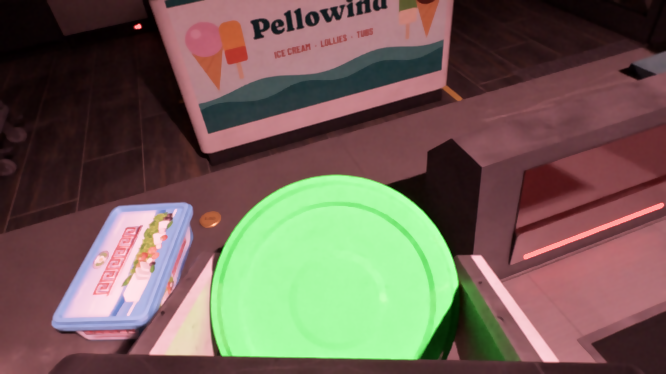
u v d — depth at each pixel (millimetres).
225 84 1894
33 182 2200
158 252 441
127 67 3129
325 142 619
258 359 70
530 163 346
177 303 106
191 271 122
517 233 385
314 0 1807
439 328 117
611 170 384
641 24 2596
